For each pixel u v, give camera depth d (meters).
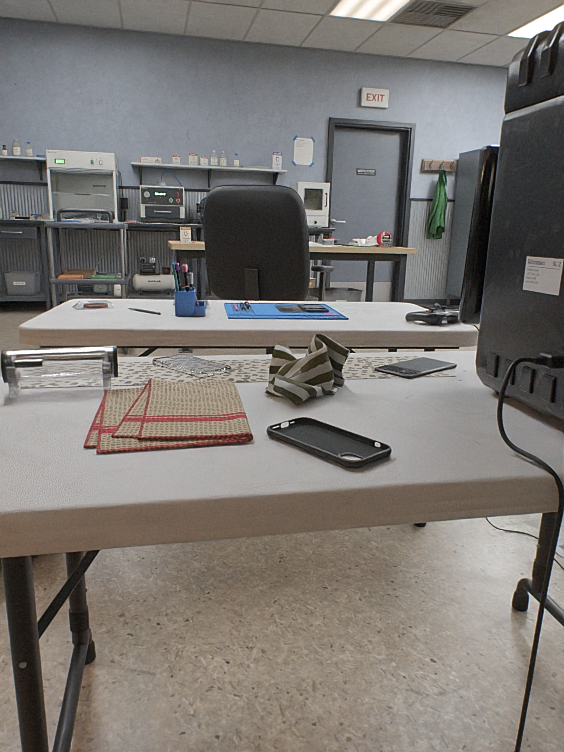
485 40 5.794
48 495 0.539
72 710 0.950
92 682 1.119
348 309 1.887
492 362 0.864
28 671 0.679
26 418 0.750
